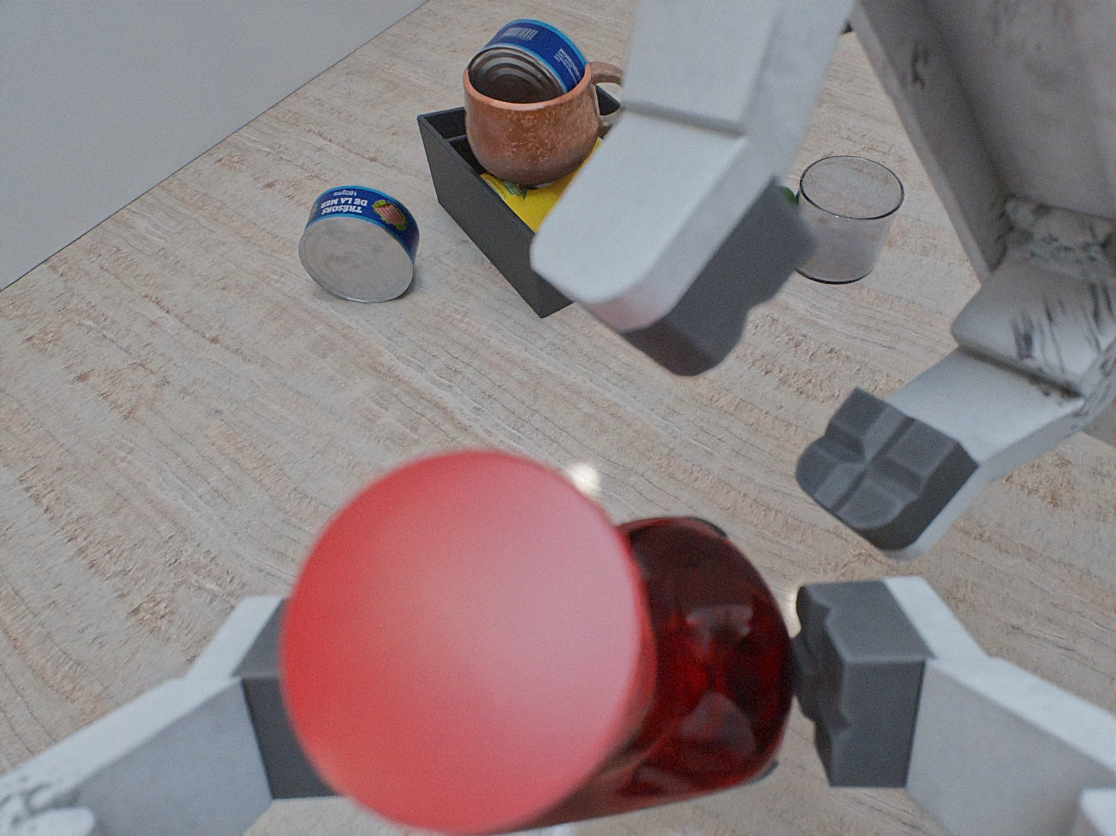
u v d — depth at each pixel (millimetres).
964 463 98
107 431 520
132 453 508
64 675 421
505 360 544
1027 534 450
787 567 443
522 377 535
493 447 500
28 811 59
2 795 61
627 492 477
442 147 560
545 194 545
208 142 705
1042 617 420
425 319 571
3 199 578
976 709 69
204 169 692
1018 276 111
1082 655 407
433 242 622
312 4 735
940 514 101
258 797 80
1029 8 76
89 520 479
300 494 485
